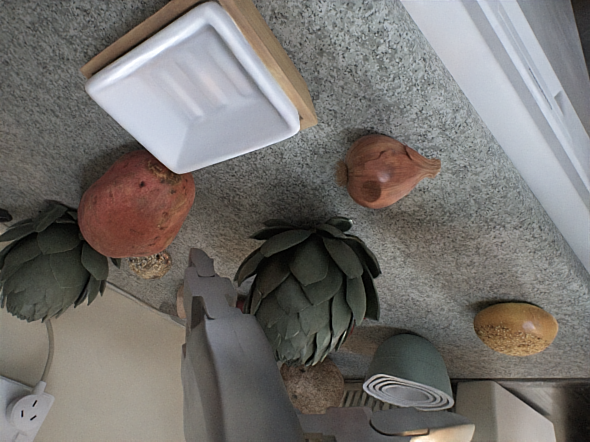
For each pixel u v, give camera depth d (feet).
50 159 1.427
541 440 2.039
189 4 0.709
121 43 0.811
